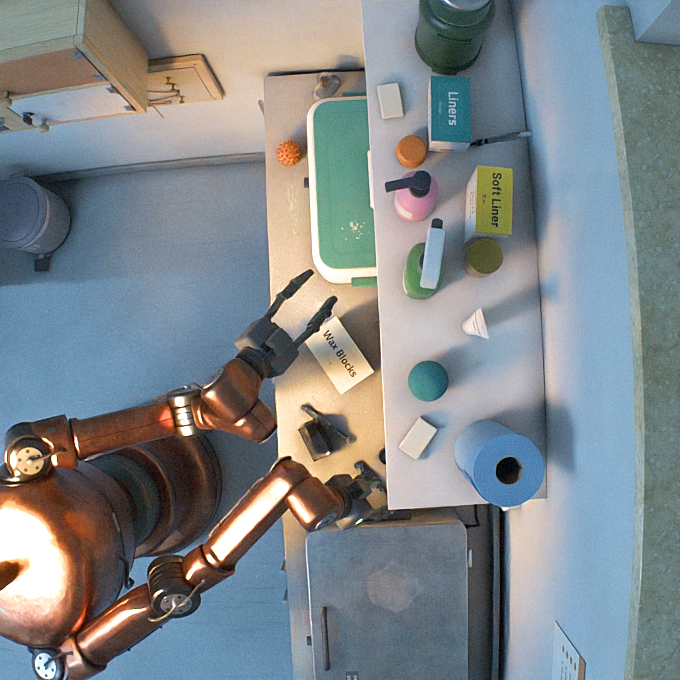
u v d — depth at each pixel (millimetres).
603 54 776
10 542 1420
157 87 1825
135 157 2559
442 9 1110
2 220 2441
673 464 746
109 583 1548
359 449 1822
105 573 1523
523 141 1342
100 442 1529
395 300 1344
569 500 1179
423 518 1696
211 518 2620
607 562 969
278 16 1510
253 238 2718
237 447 2710
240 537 1383
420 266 1133
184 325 2720
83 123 2112
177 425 1599
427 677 1642
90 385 2726
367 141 1621
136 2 1369
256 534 1400
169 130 2281
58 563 1426
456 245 1343
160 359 2720
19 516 1424
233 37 1605
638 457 762
